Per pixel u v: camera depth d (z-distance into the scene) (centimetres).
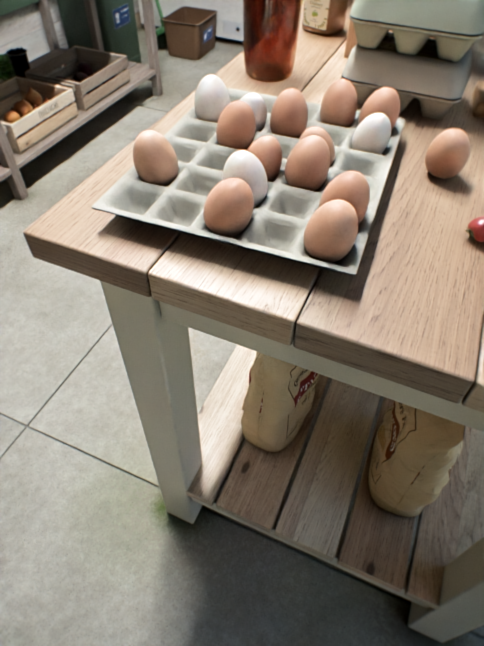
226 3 289.4
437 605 78.8
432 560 83.4
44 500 108.7
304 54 76.5
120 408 125.2
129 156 54.3
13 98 206.5
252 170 42.3
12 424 121.6
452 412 45.0
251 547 102.6
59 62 223.9
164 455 82.3
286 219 42.8
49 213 46.8
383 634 92.3
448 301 39.4
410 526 87.2
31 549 101.7
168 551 101.8
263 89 67.2
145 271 41.5
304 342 38.9
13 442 118.7
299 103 51.3
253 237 41.7
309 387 93.0
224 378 108.6
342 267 38.5
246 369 110.4
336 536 85.8
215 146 51.2
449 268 42.2
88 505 108.1
